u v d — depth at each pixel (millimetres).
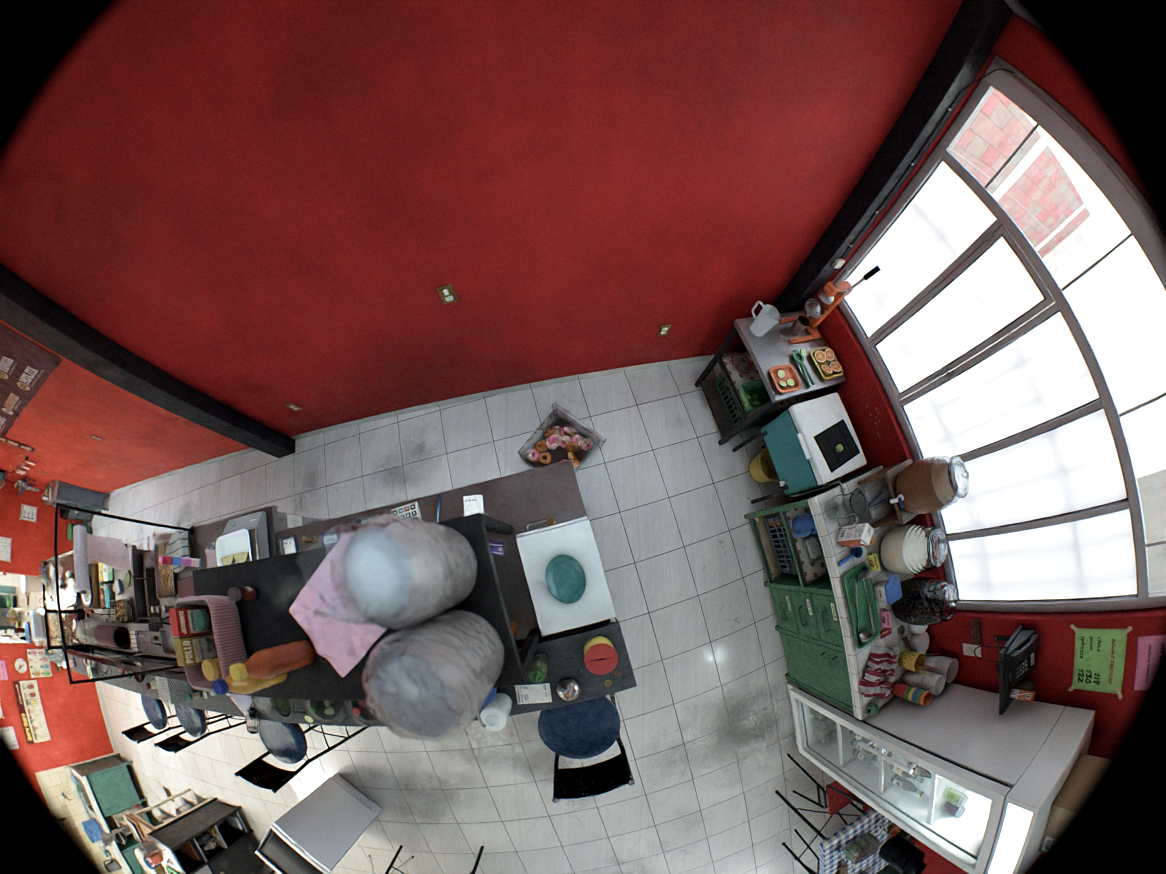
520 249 1274
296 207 794
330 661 682
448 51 508
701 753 1690
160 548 1187
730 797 1544
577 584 1080
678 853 1392
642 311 1831
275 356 1441
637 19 476
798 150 864
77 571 484
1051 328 449
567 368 2313
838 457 1479
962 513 994
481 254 1255
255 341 1287
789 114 724
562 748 1174
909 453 1274
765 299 1840
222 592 724
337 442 2389
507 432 2391
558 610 1059
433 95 619
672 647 1945
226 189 608
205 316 1010
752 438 2035
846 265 1374
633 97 714
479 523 800
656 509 2219
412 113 653
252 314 1132
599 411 2427
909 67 398
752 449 2328
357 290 1247
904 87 479
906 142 642
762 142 852
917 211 853
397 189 880
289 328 1303
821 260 1384
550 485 1310
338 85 497
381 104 596
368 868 1265
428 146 769
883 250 1126
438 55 512
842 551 1322
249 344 1287
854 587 1239
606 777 1001
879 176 845
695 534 2163
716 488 2251
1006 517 748
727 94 687
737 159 934
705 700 1818
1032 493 619
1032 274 456
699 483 2264
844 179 961
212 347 1190
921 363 1115
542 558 1111
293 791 1475
